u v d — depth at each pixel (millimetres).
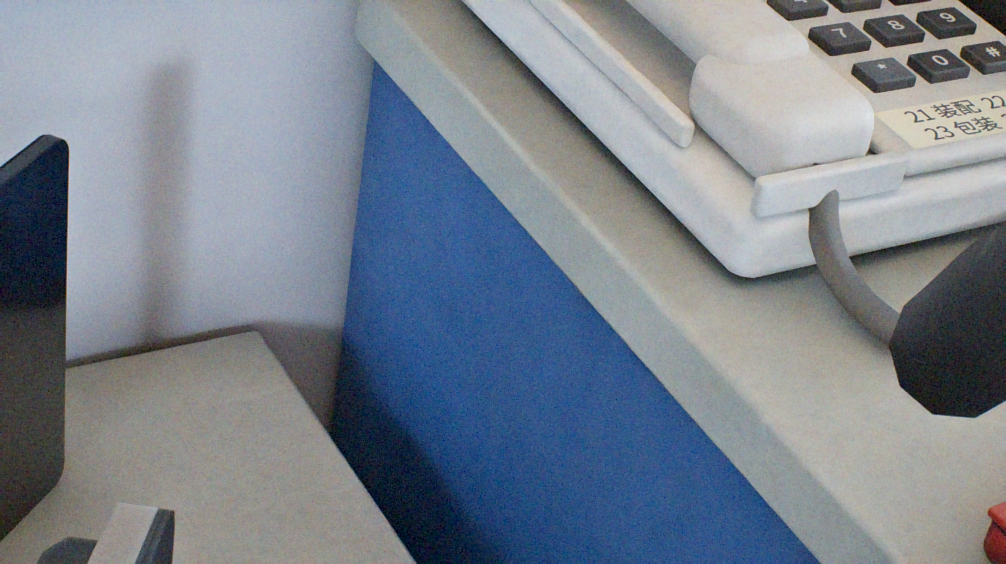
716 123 675
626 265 675
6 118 783
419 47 782
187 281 872
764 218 656
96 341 865
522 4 761
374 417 903
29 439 756
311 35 834
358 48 849
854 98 667
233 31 814
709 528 672
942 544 575
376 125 851
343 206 893
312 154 868
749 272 664
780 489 613
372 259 877
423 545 879
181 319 882
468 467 826
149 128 819
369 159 863
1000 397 69
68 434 818
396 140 837
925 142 688
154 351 872
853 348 651
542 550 781
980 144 696
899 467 602
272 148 856
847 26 745
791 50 683
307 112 855
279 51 830
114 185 826
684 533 686
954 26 758
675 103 708
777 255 664
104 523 777
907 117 701
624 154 711
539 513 778
